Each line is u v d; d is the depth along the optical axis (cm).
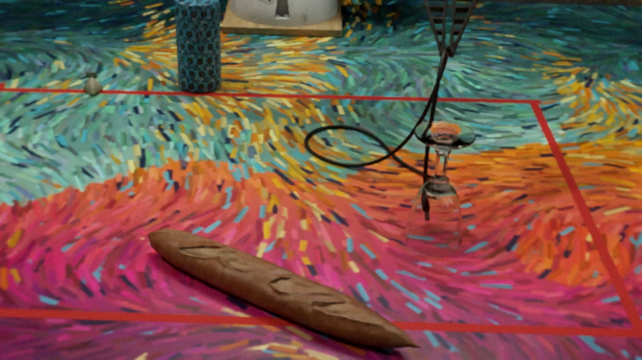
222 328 91.4
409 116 135.2
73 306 93.6
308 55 154.6
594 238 107.9
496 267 102.2
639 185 119.4
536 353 89.6
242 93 140.3
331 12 166.1
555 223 110.6
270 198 113.5
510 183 118.8
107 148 123.5
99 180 116.0
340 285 98.3
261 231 107.0
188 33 134.9
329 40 161.0
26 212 108.9
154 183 115.8
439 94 142.5
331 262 101.9
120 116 132.1
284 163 121.5
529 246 106.1
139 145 124.5
